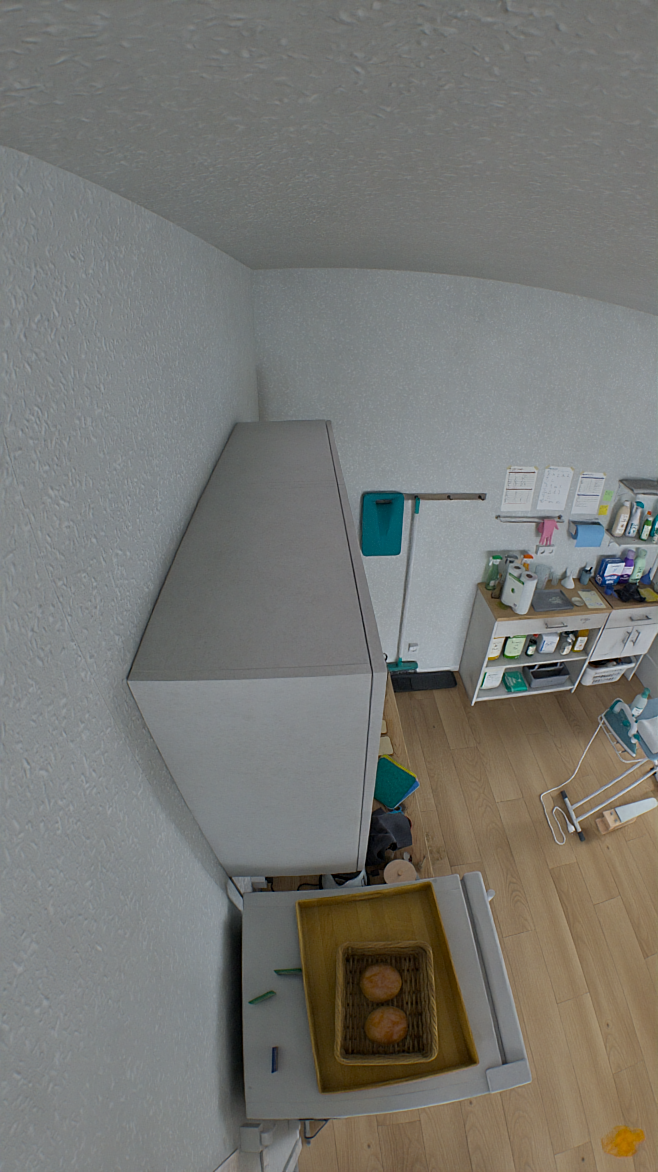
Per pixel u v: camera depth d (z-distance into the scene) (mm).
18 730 288
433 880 945
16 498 304
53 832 307
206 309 964
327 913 873
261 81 184
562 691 3299
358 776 686
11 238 234
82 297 375
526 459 2529
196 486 936
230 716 572
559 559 2982
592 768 2698
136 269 509
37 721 317
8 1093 117
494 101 200
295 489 1005
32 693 315
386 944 750
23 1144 90
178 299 727
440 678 3435
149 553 637
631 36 83
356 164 382
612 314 2030
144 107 194
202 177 395
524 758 2807
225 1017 652
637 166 249
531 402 2326
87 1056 223
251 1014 667
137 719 546
